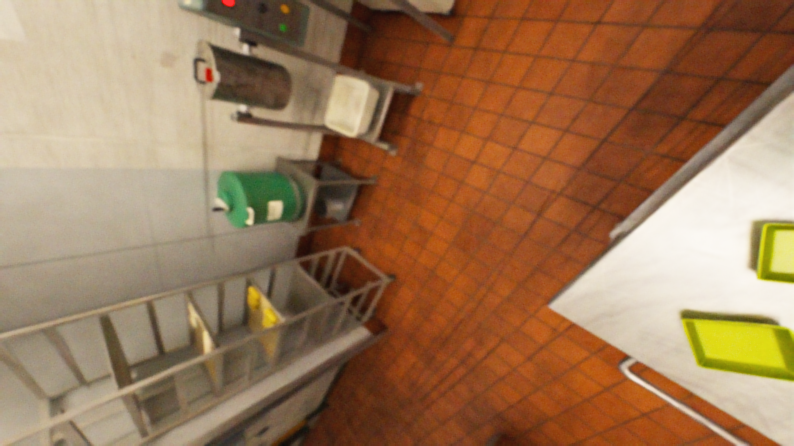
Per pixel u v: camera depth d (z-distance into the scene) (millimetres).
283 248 2539
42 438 1133
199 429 1337
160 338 1470
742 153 298
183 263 1942
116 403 1344
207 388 1507
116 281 1709
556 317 1346
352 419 3027
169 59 1216
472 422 1864
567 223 1224
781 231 289
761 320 315
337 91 1533
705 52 865
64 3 952
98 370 1449
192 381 1519
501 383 1641
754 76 815
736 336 327
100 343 1571
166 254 1812
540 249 1324
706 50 863
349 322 2106
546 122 1191
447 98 1467
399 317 2122
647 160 1008
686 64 896
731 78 843
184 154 1499
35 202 1232
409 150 1707
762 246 290
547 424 1503
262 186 1499
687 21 875
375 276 2205
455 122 1467
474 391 1792
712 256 330
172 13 1133
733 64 835
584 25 1040
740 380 337
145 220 1588
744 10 802
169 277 1941
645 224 364
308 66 1627
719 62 852
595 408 1320
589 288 423
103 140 1245
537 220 1304
